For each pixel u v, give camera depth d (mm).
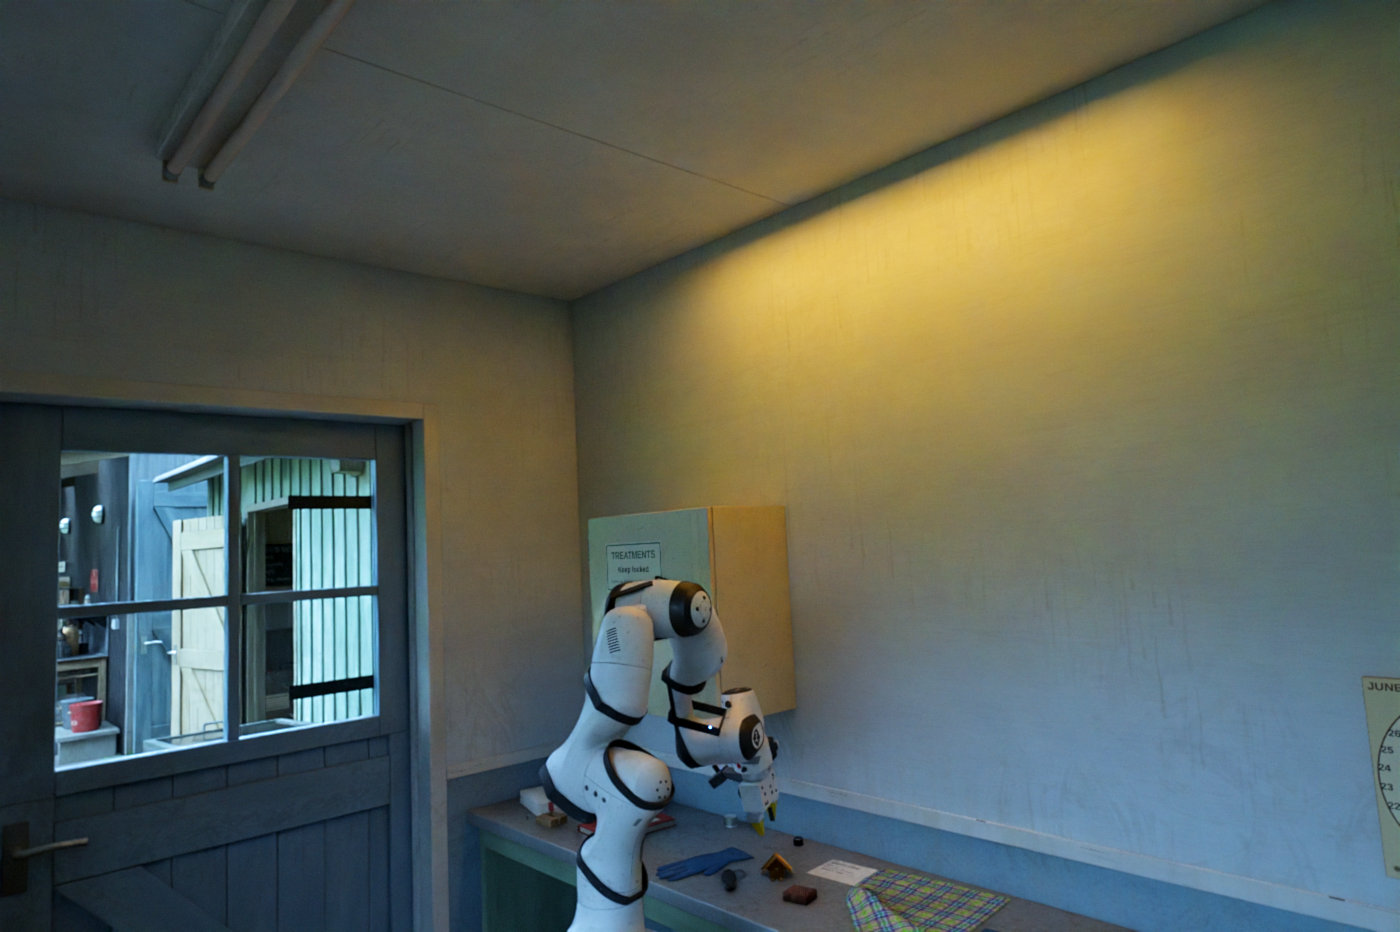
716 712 1902
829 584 2190
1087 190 1739
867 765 2092
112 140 1787
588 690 1545
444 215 2252
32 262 2053
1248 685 1512
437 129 1803
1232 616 1532
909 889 1855
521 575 2831
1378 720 1368
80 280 2112
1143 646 1639
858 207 2154
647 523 2284
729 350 2477
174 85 1597
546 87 1662
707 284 2552
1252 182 1528
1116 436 1685
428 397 2678
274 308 2402
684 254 2631
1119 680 1669
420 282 2699
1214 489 1558
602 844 1460
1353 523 1410
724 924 1806
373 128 1787
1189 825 1575
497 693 2732
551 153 1935
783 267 2333
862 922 1701
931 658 1971
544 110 1747
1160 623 1618
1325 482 1439
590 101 1721
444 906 2549
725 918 1805
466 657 2675
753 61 1609
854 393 2148
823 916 1755
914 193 2036
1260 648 1500
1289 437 1477
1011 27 1544
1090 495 1718
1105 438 1700
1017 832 1805
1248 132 1535
